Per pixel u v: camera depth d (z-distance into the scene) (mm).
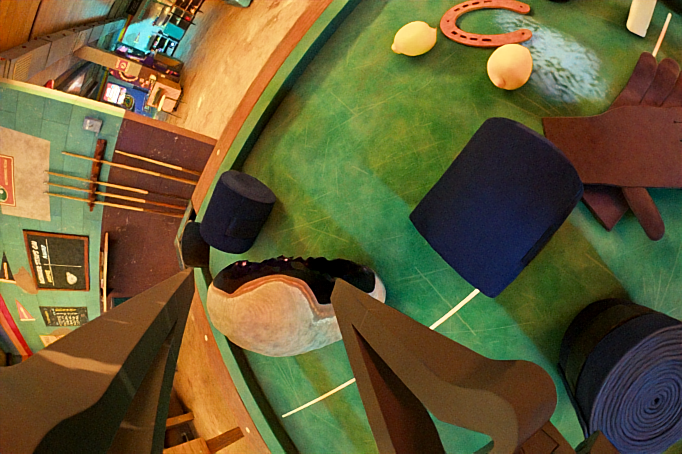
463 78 267
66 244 1349
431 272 278
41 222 1091
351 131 371
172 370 53
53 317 1587
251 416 403
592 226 170
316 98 429
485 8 242
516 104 226
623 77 134
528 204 137
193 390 2449
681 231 96
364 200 345
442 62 286
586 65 164
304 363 381
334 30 419
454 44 274
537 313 198
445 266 269
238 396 432
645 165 118
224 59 2837
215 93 2750
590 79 164
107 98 6504
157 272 2297
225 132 561
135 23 5450
